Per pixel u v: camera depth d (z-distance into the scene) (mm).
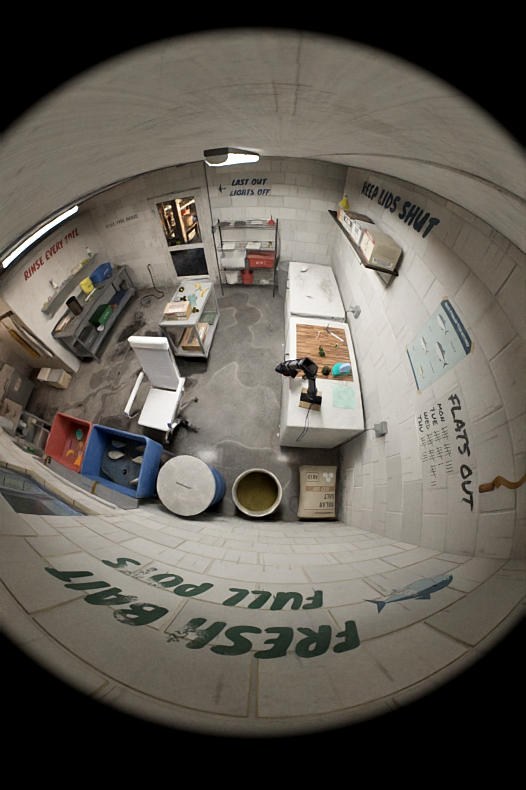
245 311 3452
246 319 3352
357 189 1541
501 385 404
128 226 2618
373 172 1079
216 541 973
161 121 68
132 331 3346
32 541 229
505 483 180
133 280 3814
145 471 1464
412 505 837
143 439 1612
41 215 277
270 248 3114
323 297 2345
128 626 148
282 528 1518
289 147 447
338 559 728
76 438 1789
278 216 2554
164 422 1990
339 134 136
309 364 1388
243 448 2343
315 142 256
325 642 170
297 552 880
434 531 585
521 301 256
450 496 576
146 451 1499
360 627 197
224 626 241
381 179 1010
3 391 1856
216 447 2351
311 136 191
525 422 263
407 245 982
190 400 2537
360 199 1539
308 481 1941
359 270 1908
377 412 1516
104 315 3084
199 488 1457
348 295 2312
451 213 480
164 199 2257
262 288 3782
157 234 2863
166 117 62
